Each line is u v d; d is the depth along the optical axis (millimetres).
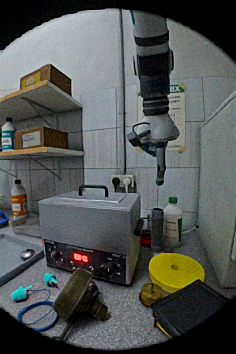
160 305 239
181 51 591
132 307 294
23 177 958
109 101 721
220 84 556
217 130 399
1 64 964
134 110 687
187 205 654
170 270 377
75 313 253
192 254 477
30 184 943
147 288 318
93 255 368
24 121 912
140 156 700
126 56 673
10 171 997
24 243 537
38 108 734
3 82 962
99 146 762
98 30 700
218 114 383
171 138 316
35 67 853
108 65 706
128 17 641
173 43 597
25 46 872
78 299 236
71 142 812
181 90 610
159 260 423
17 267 384
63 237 394
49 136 606
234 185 302
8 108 690
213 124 430
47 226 409
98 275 370
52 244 409
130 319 264
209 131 473
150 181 697
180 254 449
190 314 212
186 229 664
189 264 392
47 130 594
